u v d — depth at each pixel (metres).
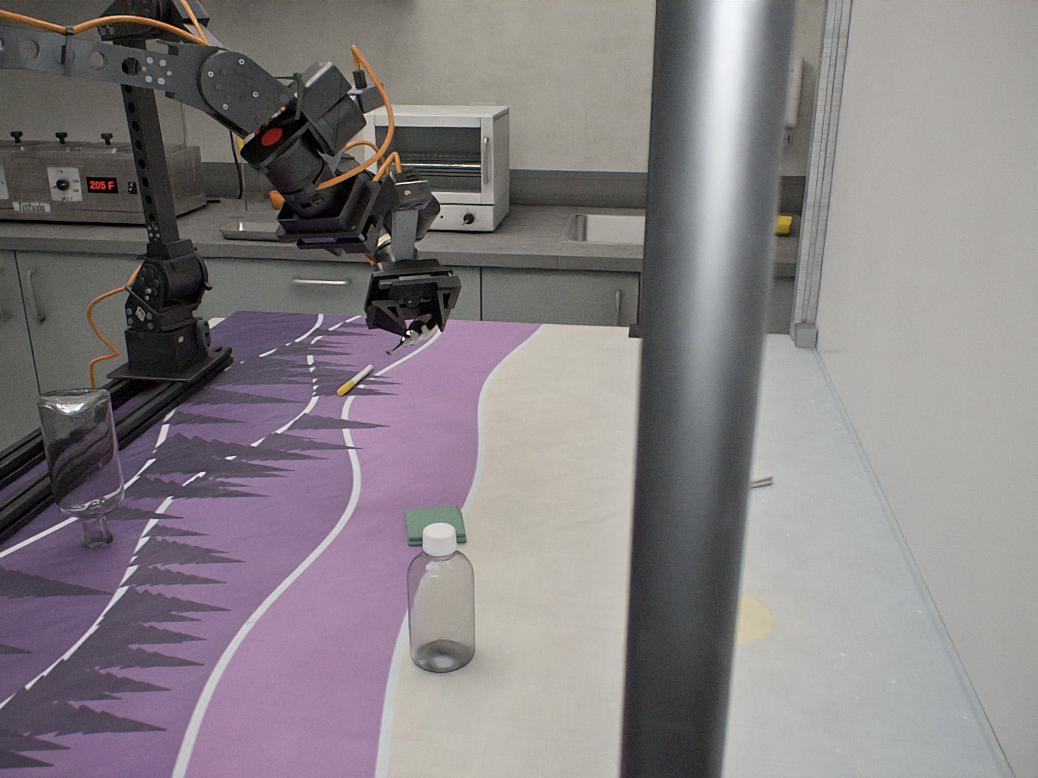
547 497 1.248
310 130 0.963
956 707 0.868
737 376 0.138
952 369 1.004
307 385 1.627
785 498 1.249
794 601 1.026
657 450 0.144
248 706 0.864
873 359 1.359
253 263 2.357
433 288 1.235
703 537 0.146
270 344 1.832
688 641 0.152
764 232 0.132
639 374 0.146
